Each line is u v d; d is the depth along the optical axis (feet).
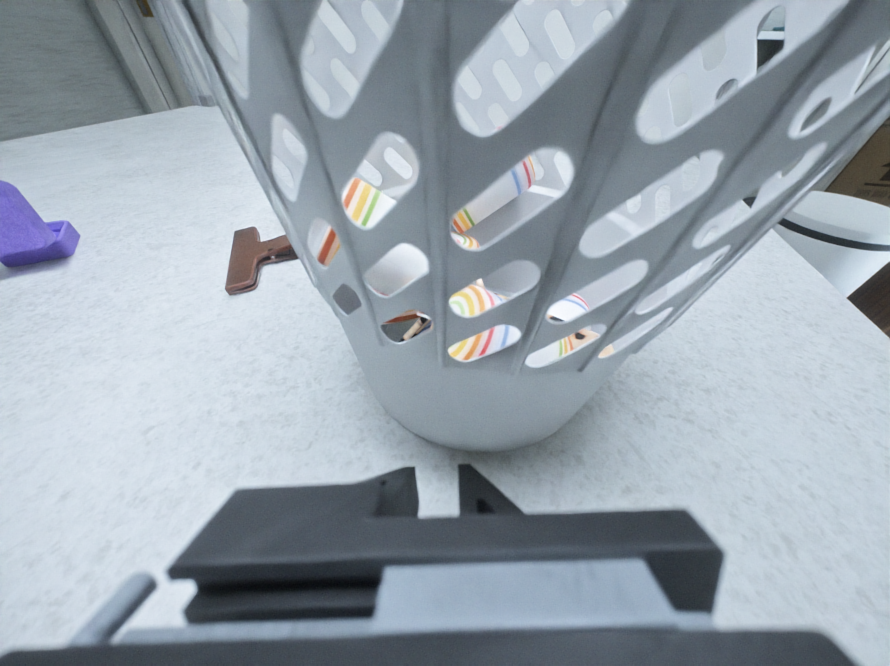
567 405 0.554
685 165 2.242
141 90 4.130
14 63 3.277
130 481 0.619
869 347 0.952
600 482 0.642
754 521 0.600
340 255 0.330
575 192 0.212
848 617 0.506
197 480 0.623
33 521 0.568
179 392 0.768
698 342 0.946
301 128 0.230
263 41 0.200
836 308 1.086
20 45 3.292
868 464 0.689
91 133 2.366
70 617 0.480
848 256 2.740
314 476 0.634
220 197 1.610
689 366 0.876
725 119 0.183
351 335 0.542
